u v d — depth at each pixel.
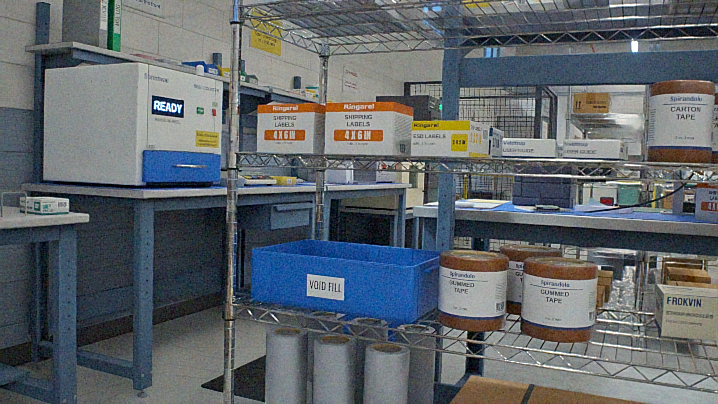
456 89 1.838
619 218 1.714
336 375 1.400
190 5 3.779
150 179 2.504
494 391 1.513
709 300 1.215
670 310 1.241
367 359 1.367
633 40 1.452
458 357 3.212
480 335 2.570
